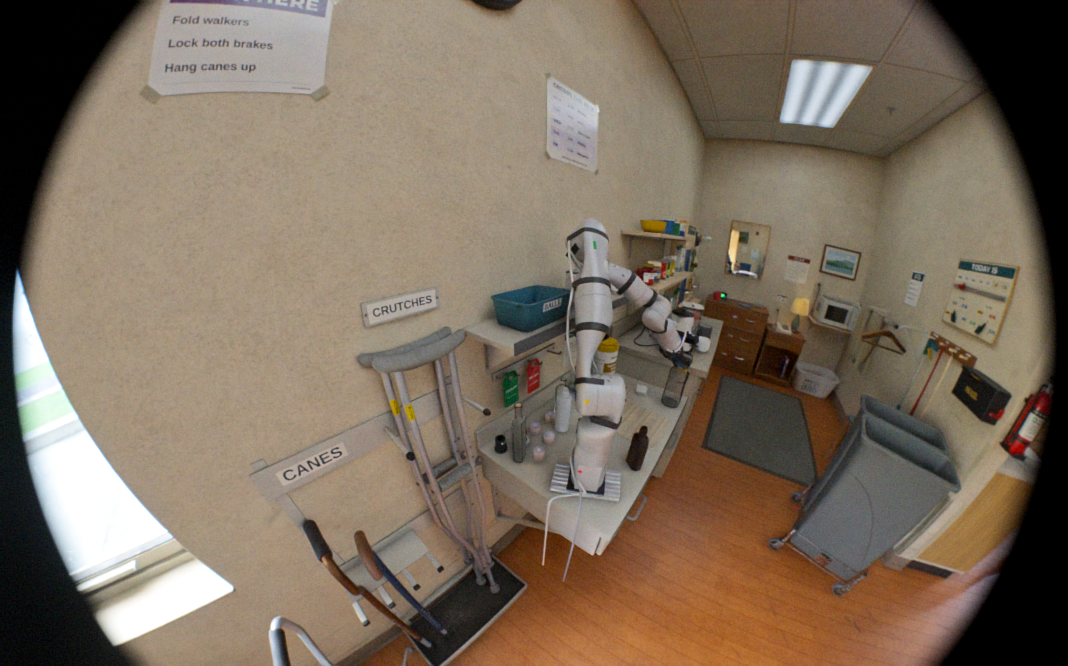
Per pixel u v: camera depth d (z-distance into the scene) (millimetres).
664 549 1148
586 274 637
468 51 444
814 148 1831
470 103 506
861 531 609
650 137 1306
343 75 301
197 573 269
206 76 146
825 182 1888
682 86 1597
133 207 137
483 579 991
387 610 525
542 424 968
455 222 590
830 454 1473
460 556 950
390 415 578
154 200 159
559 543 1232
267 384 362
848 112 1042
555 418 927
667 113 1453
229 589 281
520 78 575
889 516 510
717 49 1037
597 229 669
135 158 116
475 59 465
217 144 205
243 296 306
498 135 595
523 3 472
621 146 1074
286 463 399
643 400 1101
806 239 2242
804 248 2288
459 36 412
